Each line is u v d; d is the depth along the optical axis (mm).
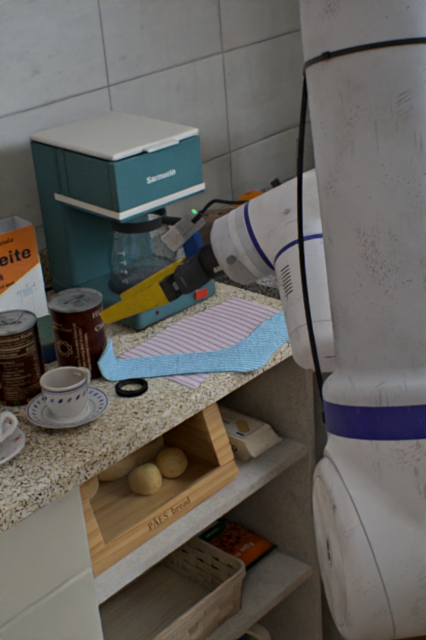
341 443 837
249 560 1820
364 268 808
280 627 1962
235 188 2125
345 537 801
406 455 797
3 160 1679
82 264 1662
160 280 1348
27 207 1739
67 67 1729
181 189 1572
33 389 1404
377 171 792
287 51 2140
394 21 778
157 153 1519
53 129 1622
